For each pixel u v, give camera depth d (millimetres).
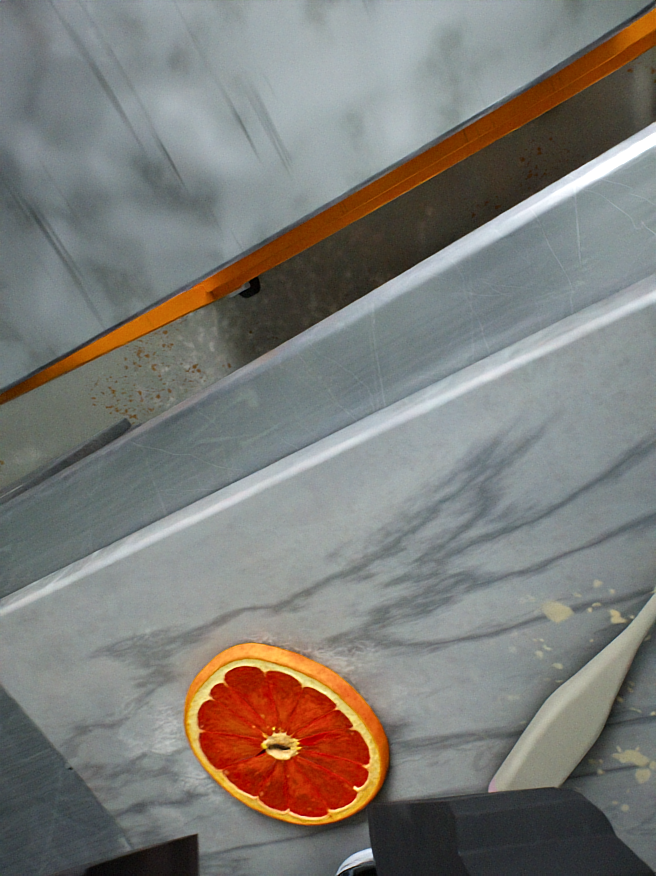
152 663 272
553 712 223
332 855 293
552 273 198
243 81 281
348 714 249
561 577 213
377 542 224
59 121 306
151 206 312
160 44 283
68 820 362
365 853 285
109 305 337
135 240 320
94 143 306
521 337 208
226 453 250
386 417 211
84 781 311
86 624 271
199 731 272
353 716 249
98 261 329
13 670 292
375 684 249
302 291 1146
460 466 206
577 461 197
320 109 279
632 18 246
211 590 249
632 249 191
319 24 267
